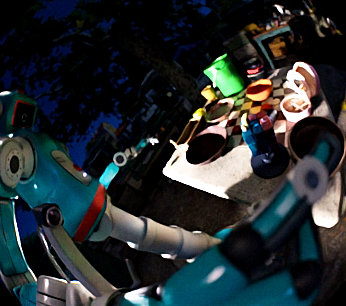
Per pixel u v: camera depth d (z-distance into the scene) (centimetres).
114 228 26.2
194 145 49.4
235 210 91.0
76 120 246.3
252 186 24.5
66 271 51.2
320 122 9.5
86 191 21.1
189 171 47.5
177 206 150.3
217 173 35.9
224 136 39.5
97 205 21.1
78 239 18.0
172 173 56.8
